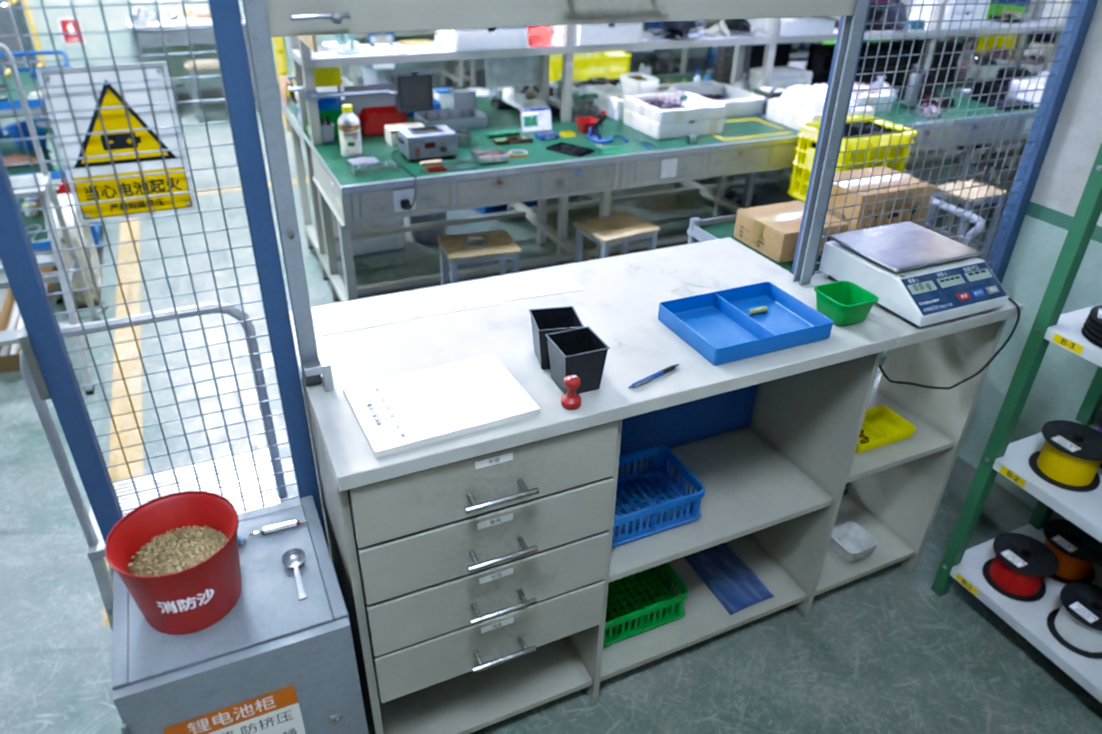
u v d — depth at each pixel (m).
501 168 3.109
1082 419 2.091
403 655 1.486
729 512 1.876
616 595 2.068
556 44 3.623
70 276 3.079
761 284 1.781
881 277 1.737
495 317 1.683
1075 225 1.650
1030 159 2.088
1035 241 2.163
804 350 1.592
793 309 1.725
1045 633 1.950
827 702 1.903
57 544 2.294
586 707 1.877
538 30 8.181
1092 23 1.911
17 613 2.070
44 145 4.074
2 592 2.130
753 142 3.574
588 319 1.686
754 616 2.034
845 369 1.800
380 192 2.941
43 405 1.459
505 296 1.770
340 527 1.347
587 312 1.715
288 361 1.429
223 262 4.076
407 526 1.334
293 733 1.384
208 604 1.267
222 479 1.839
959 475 2.559
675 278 1.882
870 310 1.692
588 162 3.256
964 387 1.986
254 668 1.271
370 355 1.532
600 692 1.914
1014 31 4.762
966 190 4.002
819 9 1.524
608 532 1.575
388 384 1.420
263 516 1.532
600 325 1.664
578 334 1.457
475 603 1.503
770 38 4.037
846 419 1.830
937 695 1.926
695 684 1.940
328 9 1.155
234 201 4.884
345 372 1.475
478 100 4.151
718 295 1.723
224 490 1.805
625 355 1.557
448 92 3.942
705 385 1.469
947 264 1.775
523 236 4.489
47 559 2.241
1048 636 1.941
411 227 4.205
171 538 1.335
